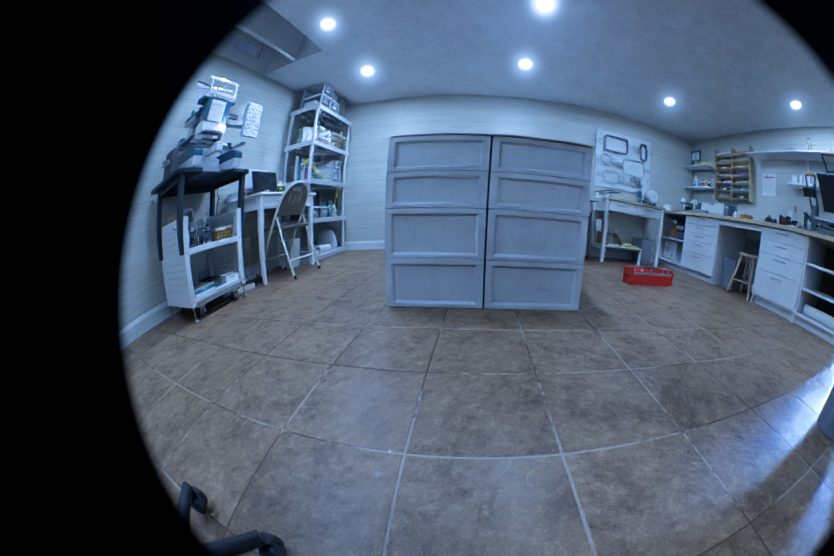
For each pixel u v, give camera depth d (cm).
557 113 300.3
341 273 198.2
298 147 194.2
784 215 185.9
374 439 51.6
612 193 321.6
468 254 130.5
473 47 167.6
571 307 144.4
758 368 84.7
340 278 182.4
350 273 198.6
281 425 46.6
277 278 176.5
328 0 57.5
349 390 66.4
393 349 92.1
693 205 307.2
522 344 104.0
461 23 127.9
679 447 52.2
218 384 49.3
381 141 288.1
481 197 122.0
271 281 167.0
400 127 285.4
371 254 291.1
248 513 21.1
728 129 227.8
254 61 83.1
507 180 122.0
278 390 58.1
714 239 249.8
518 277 137.8
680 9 69.8
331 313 117.5
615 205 304.6
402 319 118.5
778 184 184.8
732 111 179.5
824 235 103.5
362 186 304.5
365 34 117.2
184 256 66.2
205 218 101.2
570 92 257.7
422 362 86.1
